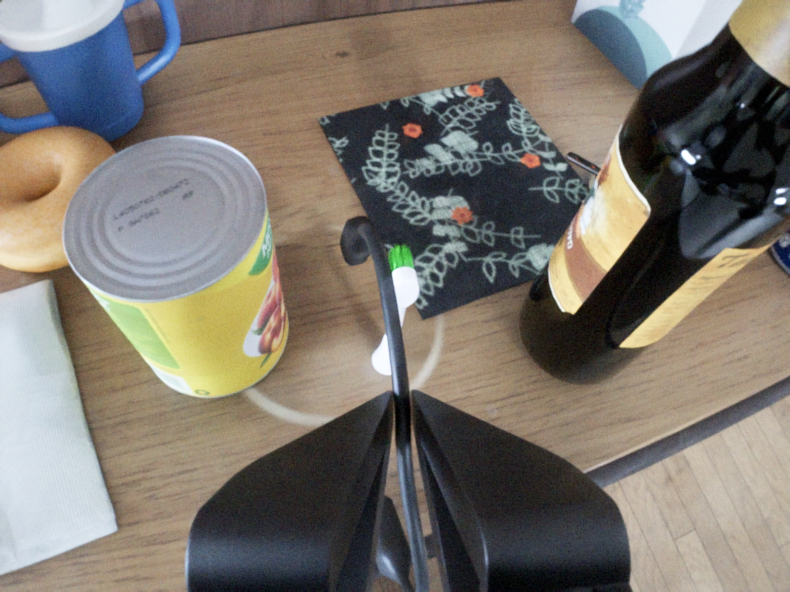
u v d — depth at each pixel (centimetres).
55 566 21.1
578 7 43.5
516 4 45.7
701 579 94.2
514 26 43.8
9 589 20.3
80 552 21.6
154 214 18.9
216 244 18.5
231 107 36.0
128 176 19.7
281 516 6.9
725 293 31.6
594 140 37.3
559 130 37.5
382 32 41.7
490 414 26.6
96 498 22.5
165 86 36.8
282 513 7.0
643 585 93.4
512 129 36.8
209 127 34.9
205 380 23.8
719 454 107.7
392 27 42.1
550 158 35.7
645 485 103.5
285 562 6.5
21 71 40.0
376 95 37.7
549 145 36.3
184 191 19.5
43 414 24.0
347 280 29.9
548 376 27.9
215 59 38.6
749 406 28.1
